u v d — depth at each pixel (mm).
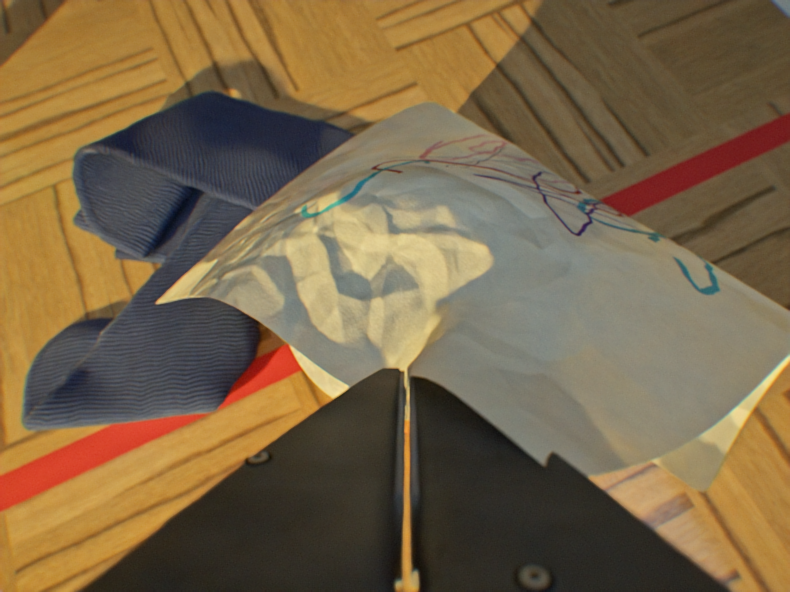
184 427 270
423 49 361
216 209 307
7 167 337
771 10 362
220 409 272
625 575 63
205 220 304
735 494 248
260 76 357
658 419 122
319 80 354
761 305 188
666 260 184
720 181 312
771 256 293
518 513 75
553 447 96
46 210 323
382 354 149
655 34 358
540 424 103
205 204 313
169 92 355
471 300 153
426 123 285
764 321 174
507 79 348
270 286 158
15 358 287
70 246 313
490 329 138
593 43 357
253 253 174
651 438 114
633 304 154
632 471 253
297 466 88
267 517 74
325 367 146
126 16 384
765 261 292
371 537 71
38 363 282
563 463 89
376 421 105
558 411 112
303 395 274
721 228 300
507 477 85
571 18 366
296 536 70
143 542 70
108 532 252
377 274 157
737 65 345
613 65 349
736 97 335
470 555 67
